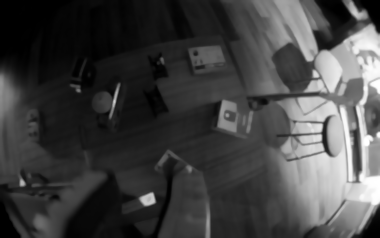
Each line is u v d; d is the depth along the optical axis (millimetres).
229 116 577
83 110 545
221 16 1636
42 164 475
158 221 60
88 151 530
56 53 1236
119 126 566
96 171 526
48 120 507
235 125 577
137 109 586
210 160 610
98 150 538
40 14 1153
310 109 1703
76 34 1302
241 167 629
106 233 1116
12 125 1020
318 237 1240
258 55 1644
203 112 631
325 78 1200
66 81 543
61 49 1252
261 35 1707
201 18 1580
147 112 592
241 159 634
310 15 2107
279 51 1726
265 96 989
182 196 74
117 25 1398
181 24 1523
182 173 96
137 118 582
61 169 494
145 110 591
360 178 1711
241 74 1561
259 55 1647
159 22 1483
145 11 1475
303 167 1571
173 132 599
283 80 1666
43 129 497
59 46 1250
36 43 1183
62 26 1276
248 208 1387
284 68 1699
